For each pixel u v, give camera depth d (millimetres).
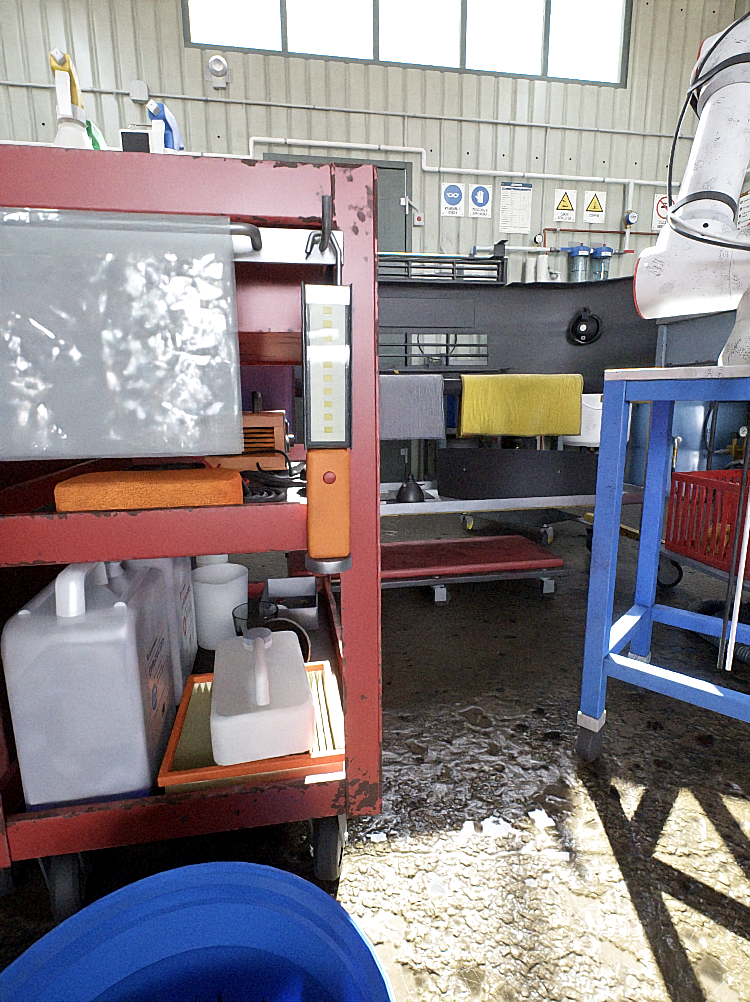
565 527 2566
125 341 685
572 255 3356
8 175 442
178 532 521
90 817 563
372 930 642
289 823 804
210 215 474
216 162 466
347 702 584
